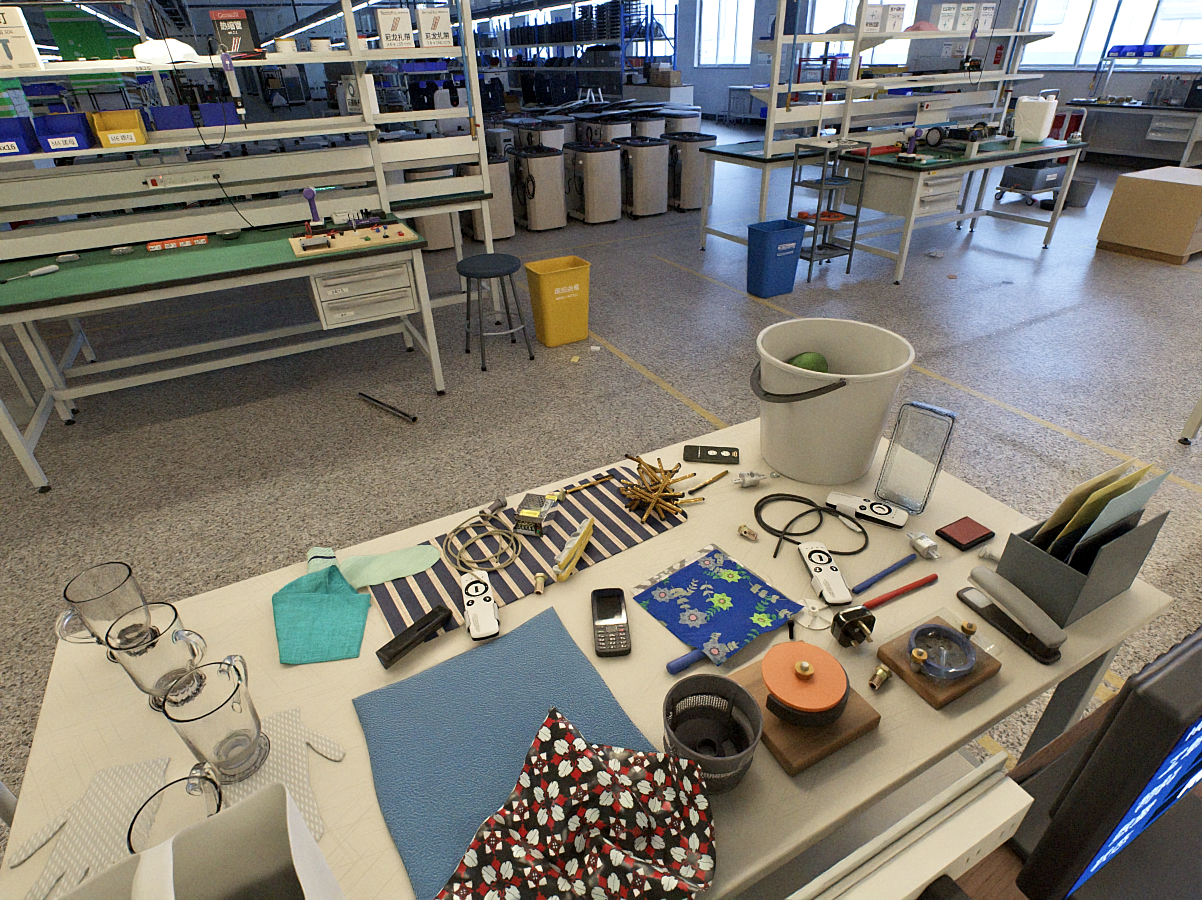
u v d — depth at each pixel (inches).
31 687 71.84
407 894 25.76
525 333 140.82
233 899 21.17
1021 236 217.69
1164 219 185.13
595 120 338.61
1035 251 202.20
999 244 210.23
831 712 29.47
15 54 93.34
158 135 112.84
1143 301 162.05
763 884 44.65
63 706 33.93
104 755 31.42
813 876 44.96
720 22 555.16
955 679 32.58
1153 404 117.41
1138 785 17.59
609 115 339.58
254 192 122.43
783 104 509.99
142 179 113.49
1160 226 186.40
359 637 37.27
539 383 133.51
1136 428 110.54
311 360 147.91
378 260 113.22
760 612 37.78
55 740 32.21
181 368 126.76
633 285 186.39
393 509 98.06
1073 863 19.99
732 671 34.44
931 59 395.87
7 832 58.09
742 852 26.69
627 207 262.65
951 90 390.19
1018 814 19.65
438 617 36.87
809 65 482.90
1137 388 122.85
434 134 337.35
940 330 150.31
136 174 112.79
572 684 33.89
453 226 174.10
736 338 150.30
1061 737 30.94
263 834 20.03
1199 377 125.86
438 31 133.46
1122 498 33.14
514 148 245.58
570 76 496.11
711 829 26.27
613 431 115.76
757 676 33.08
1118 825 18.85
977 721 31.40
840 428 45.25
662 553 42.67
